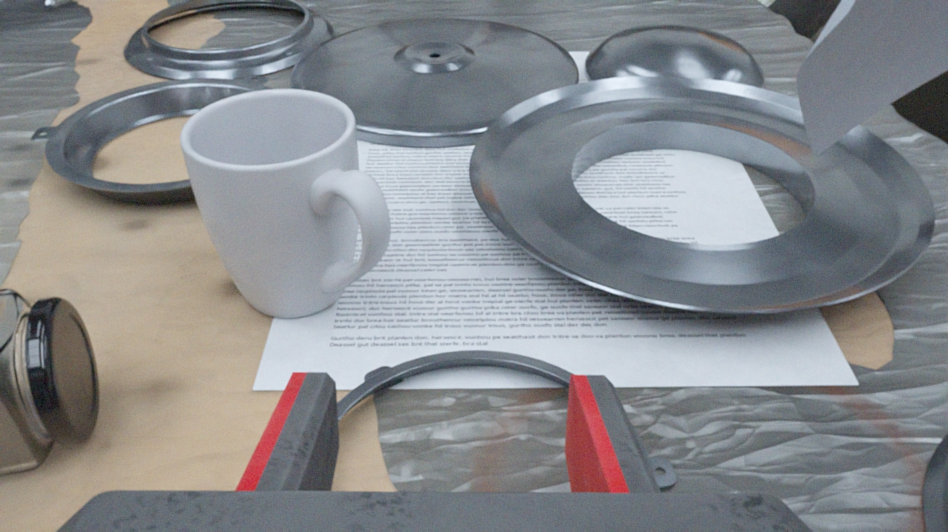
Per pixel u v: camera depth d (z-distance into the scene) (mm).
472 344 422
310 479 141
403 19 800
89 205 532
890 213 488
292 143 445
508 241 495
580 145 547
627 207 525
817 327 432
